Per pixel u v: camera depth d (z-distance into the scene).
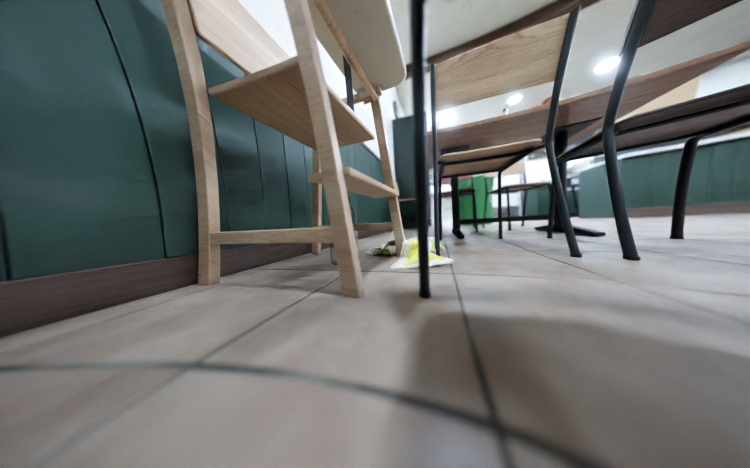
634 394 0.163
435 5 2.274
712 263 0.512
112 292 0.428
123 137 0.453
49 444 0.174
